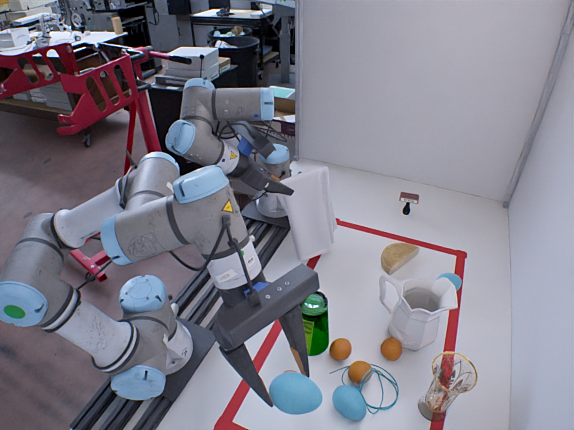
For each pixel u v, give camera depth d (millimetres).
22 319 460
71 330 513
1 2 7120
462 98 1162
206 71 2678
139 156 3435
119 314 2020
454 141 1255
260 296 416
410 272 1044
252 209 1227
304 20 1230
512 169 1219
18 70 2055
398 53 1168
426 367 812
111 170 3248
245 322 387
